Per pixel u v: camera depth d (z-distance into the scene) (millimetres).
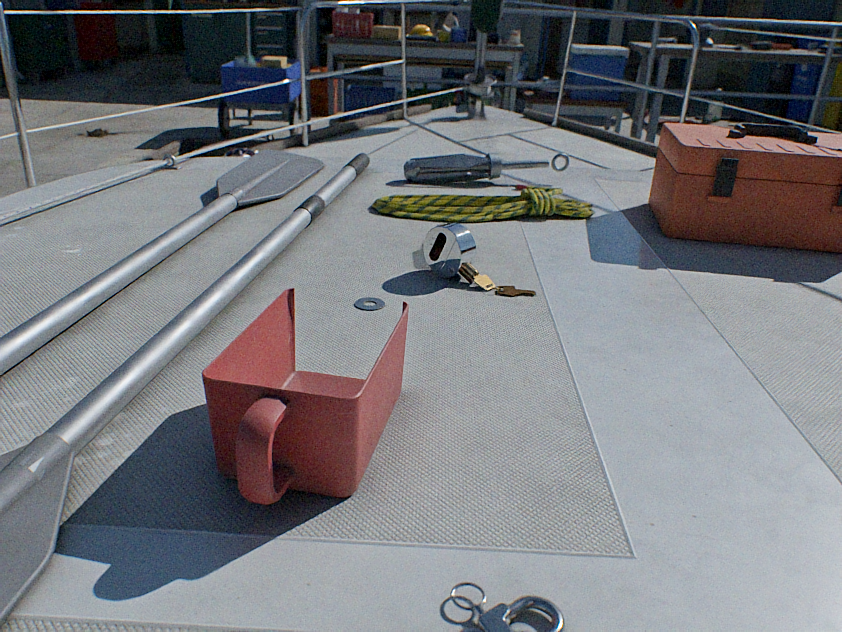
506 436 634
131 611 442
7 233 1077
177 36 12786
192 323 764
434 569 484
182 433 618
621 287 975
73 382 689
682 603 466
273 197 1292
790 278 1034
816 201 1123
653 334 841
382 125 3957
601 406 687
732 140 1184
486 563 491
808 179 1112
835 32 5039
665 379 742
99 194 1292
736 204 1146
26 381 687
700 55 5184
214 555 488
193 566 478
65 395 667
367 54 5271
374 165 1595
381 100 5540
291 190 1360
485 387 712
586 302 922
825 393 728
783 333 859
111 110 6751
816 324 887
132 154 5085
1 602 431
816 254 1141
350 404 506
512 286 947
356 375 724
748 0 9530
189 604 449
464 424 649
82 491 543
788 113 7165
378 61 5417
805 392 728
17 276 925
